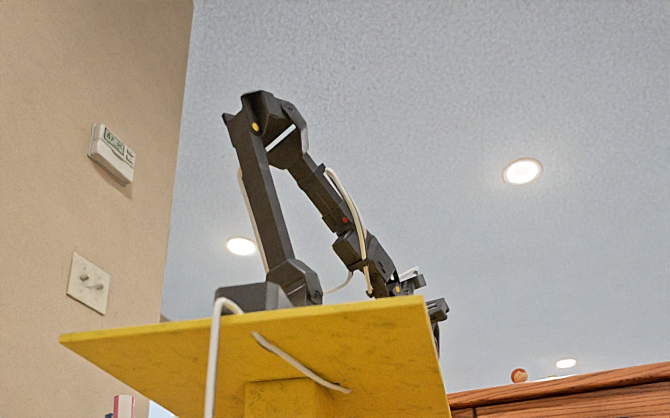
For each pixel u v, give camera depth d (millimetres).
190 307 4060
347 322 665
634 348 4782
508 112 2527
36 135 1368
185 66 1965
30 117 1358
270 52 2244
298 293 882
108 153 1535
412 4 2076
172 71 1893
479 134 2640
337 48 2232
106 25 1634
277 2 2063
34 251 1322
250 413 812
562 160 2797
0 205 1258
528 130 2622
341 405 923
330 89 2405
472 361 4982
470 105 2489
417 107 2495
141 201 1676
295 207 3090
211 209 3096
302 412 798
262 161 901
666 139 2682
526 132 2632
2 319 1228
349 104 2476
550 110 2520
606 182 2943
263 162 902
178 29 1954
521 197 3040
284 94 2425
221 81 2362
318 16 2113
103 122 1575
